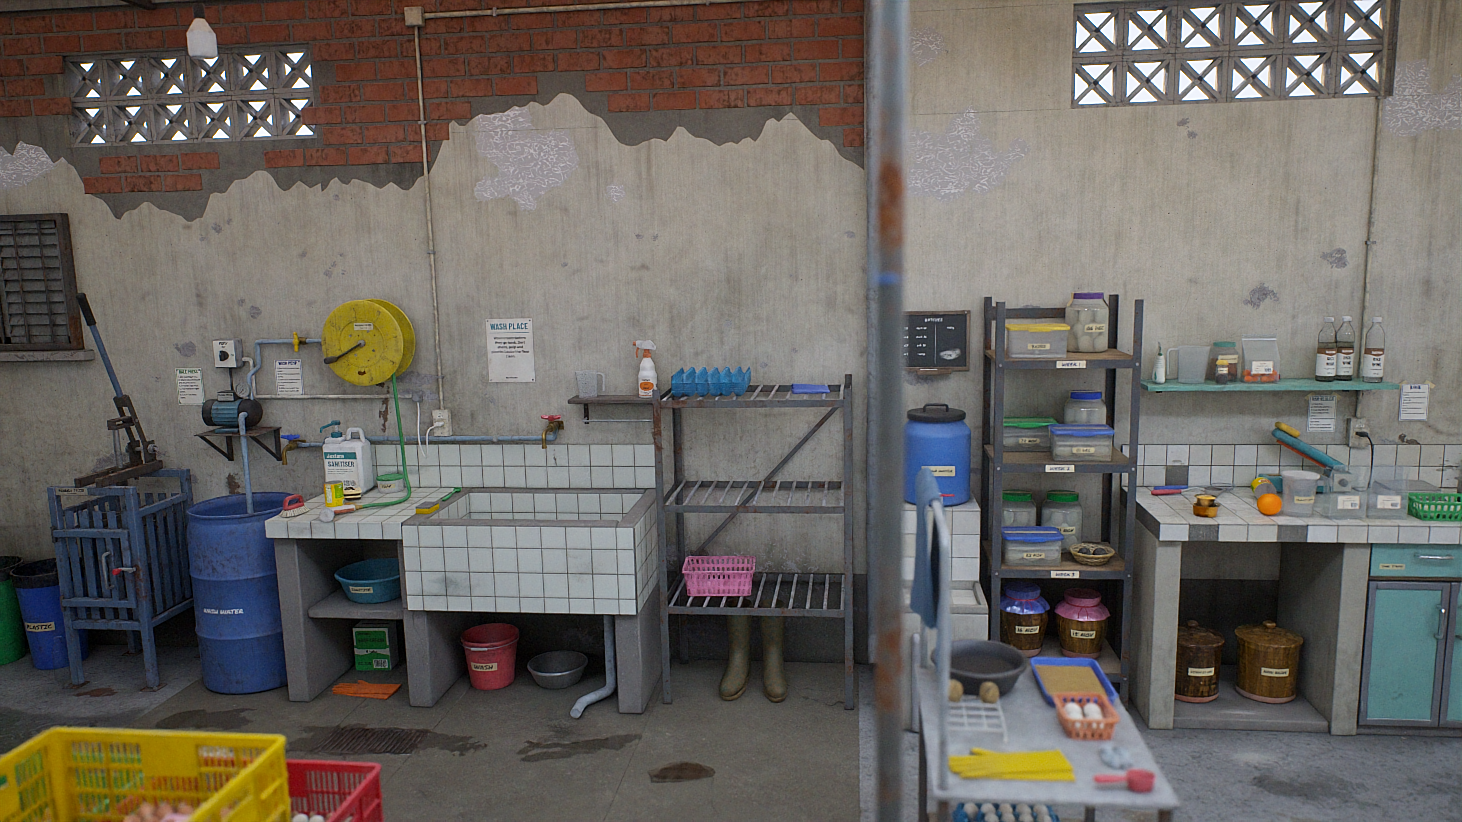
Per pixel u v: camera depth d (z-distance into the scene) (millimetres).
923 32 4112
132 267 4680
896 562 1731
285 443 4726
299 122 4544
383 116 4426
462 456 4621
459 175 4431
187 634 4945
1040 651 4255
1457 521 3656
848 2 4124
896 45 1600
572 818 3367
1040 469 3930
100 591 4650
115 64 4580
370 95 4418
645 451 4514
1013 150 4141
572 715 4080
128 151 4594
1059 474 4323
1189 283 4141
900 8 1593
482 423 4596
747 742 3857
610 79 4285
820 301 4330
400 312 4507
